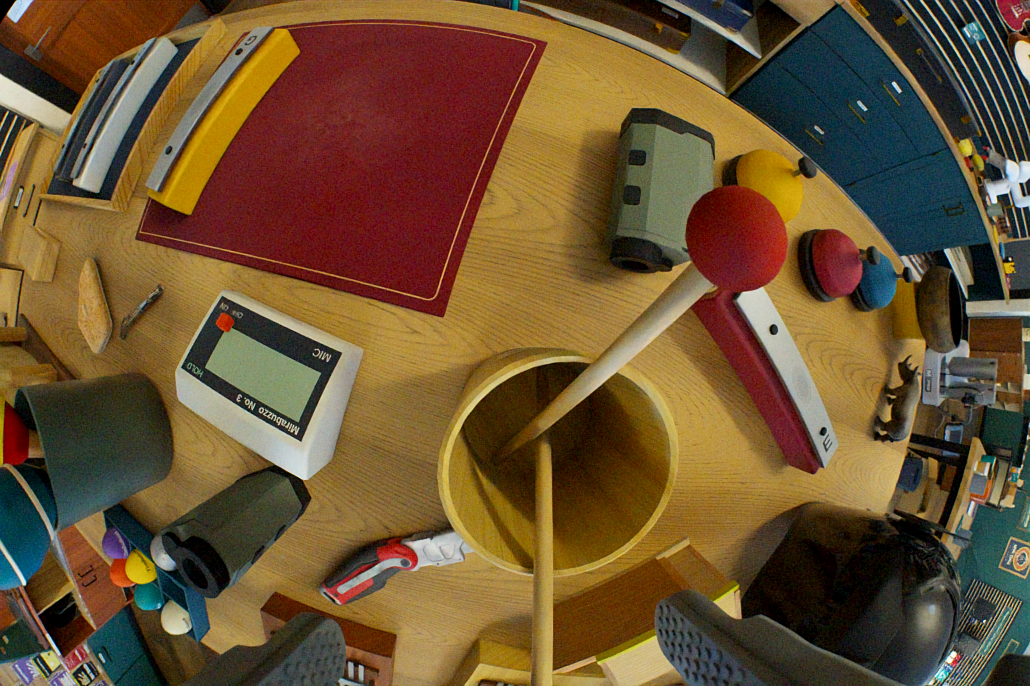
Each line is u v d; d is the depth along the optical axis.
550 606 0.109
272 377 0.180
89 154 0.116
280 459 0.175
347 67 0.207
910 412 0.254
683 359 0.258
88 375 0.179
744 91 0.948
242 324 0.185
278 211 0.210
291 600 0.225
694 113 0.251
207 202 0.198
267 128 0.201
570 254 0.244
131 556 0.158
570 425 0.244
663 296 0.086
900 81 0.395
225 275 0.210
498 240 0.237
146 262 0.192
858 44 0.404
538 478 0.158
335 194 0.216
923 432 1.535
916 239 1.003
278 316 0.196
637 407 0.155
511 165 0.235
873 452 0.310
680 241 0.207
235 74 0.155
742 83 0.928
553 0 0.871
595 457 0.214
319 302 0.223
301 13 0.192
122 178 0.153
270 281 0.217
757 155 0.217
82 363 0.176
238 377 0.172
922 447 1.549
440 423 0.239
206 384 0.163
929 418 1.547
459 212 0.229
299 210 0.213
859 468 0.306
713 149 0.210
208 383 0.164
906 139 0.586
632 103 0.243
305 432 0.177
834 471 0.296
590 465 0.214
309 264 0.217
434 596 0.244
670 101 0.248
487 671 0.219
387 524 0.237
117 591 0.699
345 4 0.200
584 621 0.220
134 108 0.147
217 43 0.174
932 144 0.489
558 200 0.241
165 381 0.204
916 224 0.920
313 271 0.218
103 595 0.564
